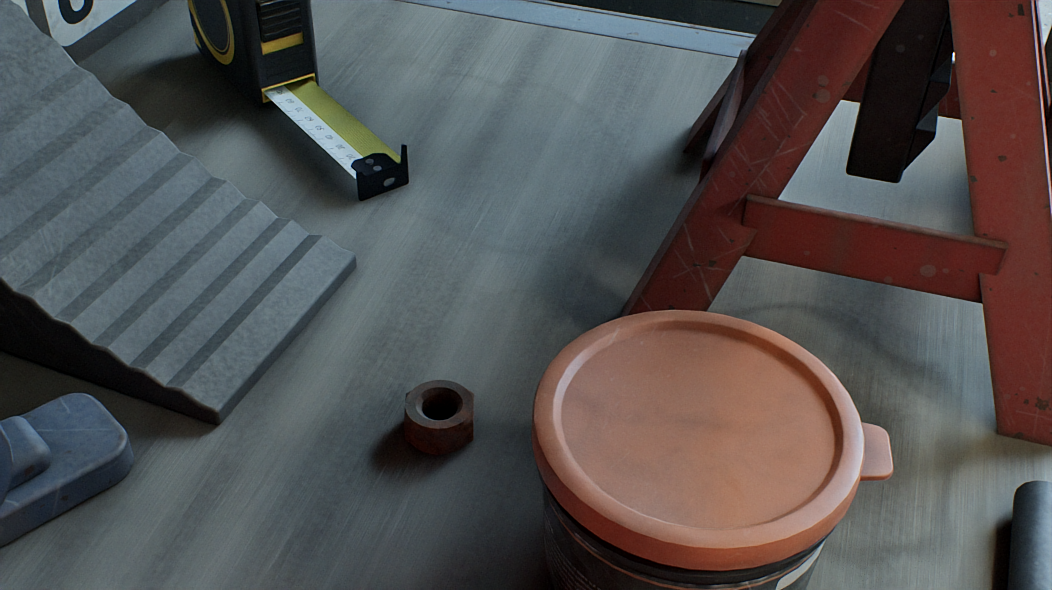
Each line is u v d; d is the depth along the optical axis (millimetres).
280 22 563
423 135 574
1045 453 427
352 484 407
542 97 603
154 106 587
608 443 326
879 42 430
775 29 480
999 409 430
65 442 400
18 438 387
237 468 412
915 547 393
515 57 633
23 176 450
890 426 435
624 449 324
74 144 468
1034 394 425
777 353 354
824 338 470
